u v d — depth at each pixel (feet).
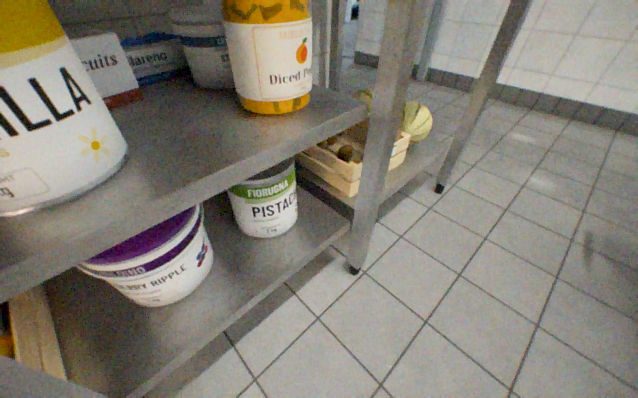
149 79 1.673
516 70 5.226
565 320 2.199
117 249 1.218
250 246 1.928
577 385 1.864
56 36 0.752
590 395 1.820
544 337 2.103
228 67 1.536
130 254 1.206
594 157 3.990
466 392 1.842
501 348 2.047
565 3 4.362
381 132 1.465
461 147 2.888
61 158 0.800
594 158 3.970
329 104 1.425
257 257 1.855
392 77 1.264
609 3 4.042
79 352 1.413
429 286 2.444
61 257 0.749
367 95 2.934
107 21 2.060
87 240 0.775
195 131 1.214
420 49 6.361
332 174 2.315
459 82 6.059
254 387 1.879
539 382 1.880
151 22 2.248
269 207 1.756
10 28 0.636
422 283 2.468
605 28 4.181
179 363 1.425
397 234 2.914
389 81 1.285
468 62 5.759
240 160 1.031
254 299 1.646
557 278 2.489
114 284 1.403
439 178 3.267
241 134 1.187
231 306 1.592
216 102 1.465
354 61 7.869
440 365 1.966
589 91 4.629
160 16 2.270
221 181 1.008
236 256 1.863
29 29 0.673
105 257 1.185
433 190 3.465
